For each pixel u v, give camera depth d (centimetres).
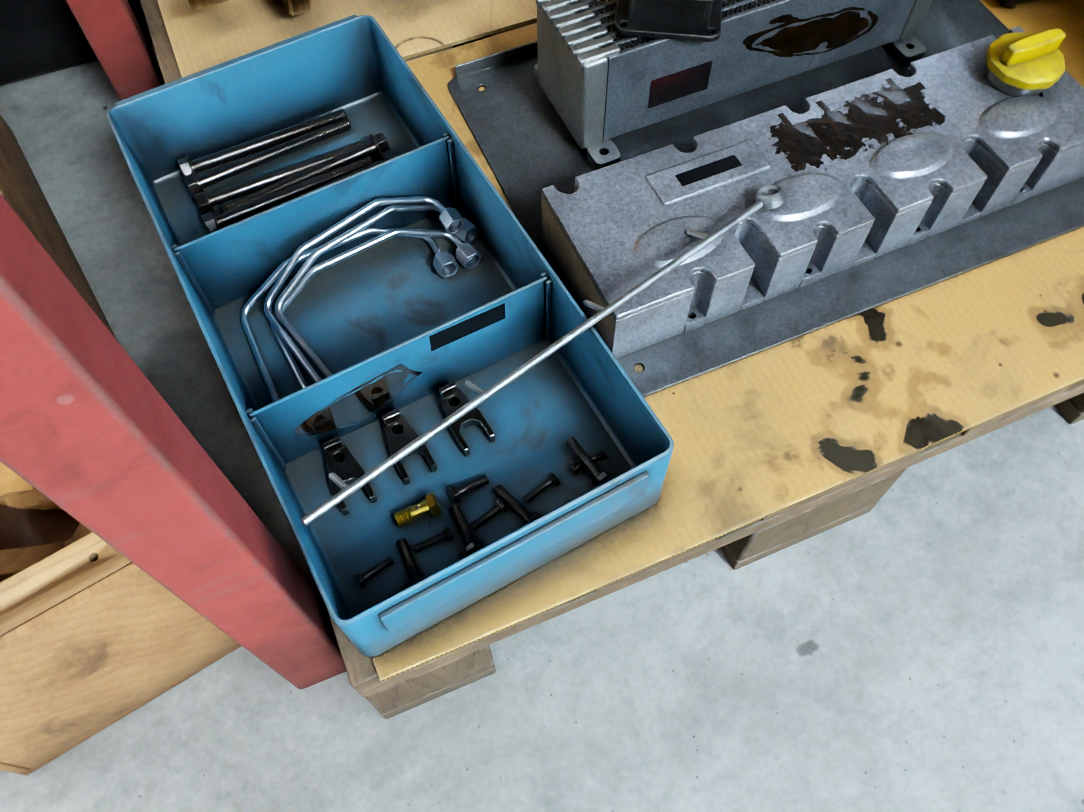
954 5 92.0
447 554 64.0
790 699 73.6
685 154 73.8
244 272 72.6
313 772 71.3
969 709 73.1
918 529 80.6
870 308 74.1
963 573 78.6
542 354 60.5
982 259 76.3
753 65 81.8
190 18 92.5
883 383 70.8
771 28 78.6
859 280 75.4
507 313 66.4
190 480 41.1
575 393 70.2
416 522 65.2
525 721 73.0
